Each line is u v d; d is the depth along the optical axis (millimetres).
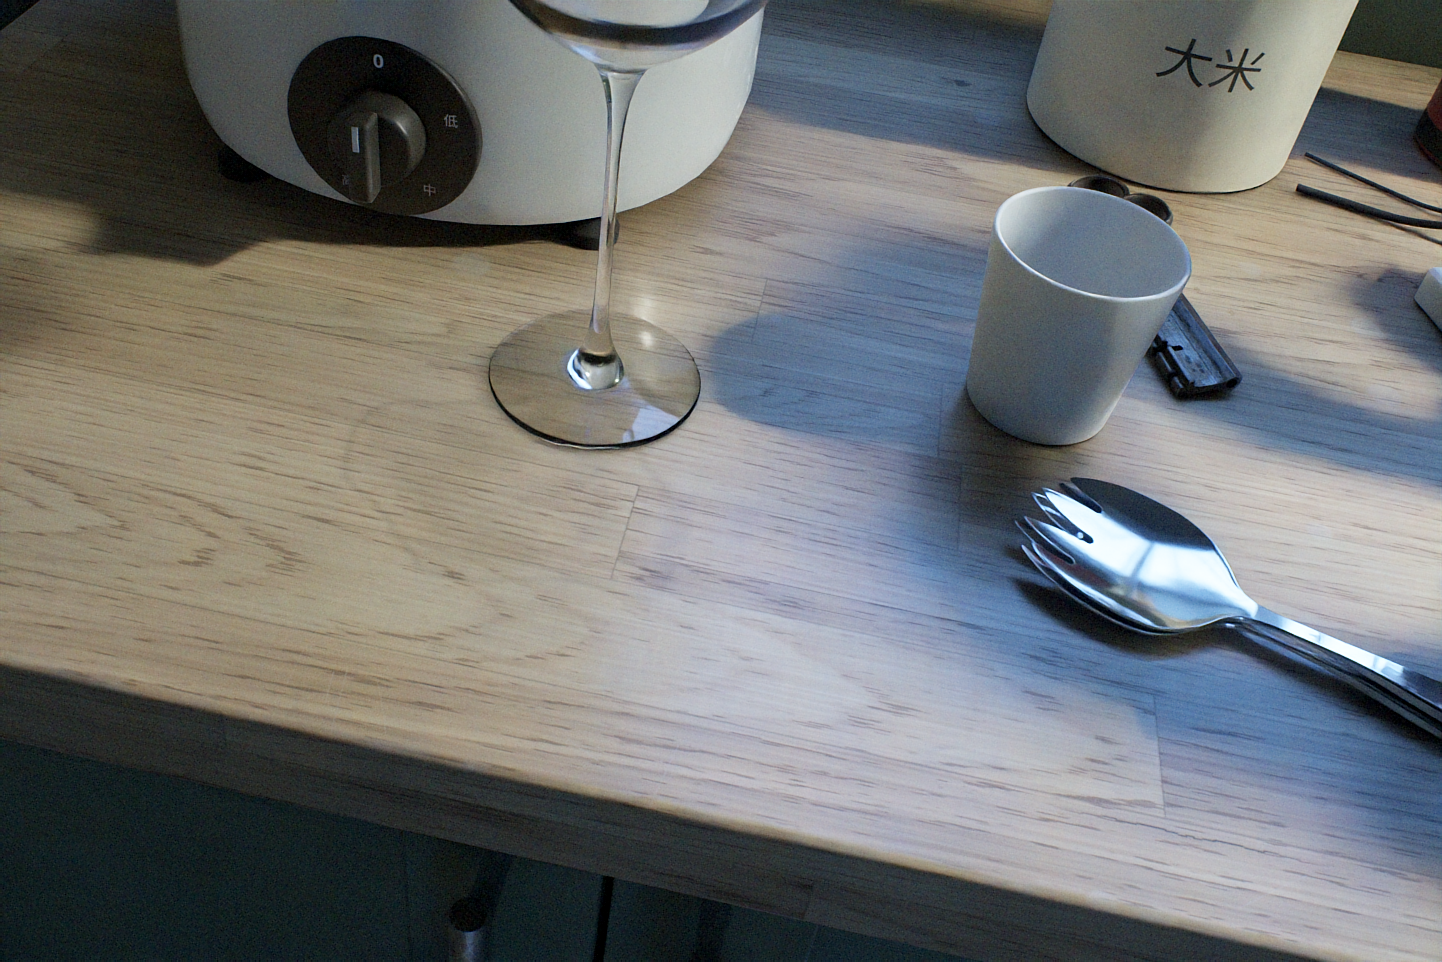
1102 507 453
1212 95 595
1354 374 538
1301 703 411
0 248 505
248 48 497
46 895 562
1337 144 681
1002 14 753
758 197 587
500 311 509
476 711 376
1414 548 467
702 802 363
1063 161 639
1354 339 556
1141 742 393
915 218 588
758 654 402
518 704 380
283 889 523
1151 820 374
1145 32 591
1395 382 537
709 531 437
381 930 530
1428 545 469
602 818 367
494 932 499
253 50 496
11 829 532
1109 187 603
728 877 374
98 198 535
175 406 453
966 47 717
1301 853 371
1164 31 586
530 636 398
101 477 426
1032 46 727
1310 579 450
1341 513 476
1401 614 443
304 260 519
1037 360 460
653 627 405
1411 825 382
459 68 479
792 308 530
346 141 473
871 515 450
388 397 467
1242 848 370
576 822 371
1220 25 576
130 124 576
